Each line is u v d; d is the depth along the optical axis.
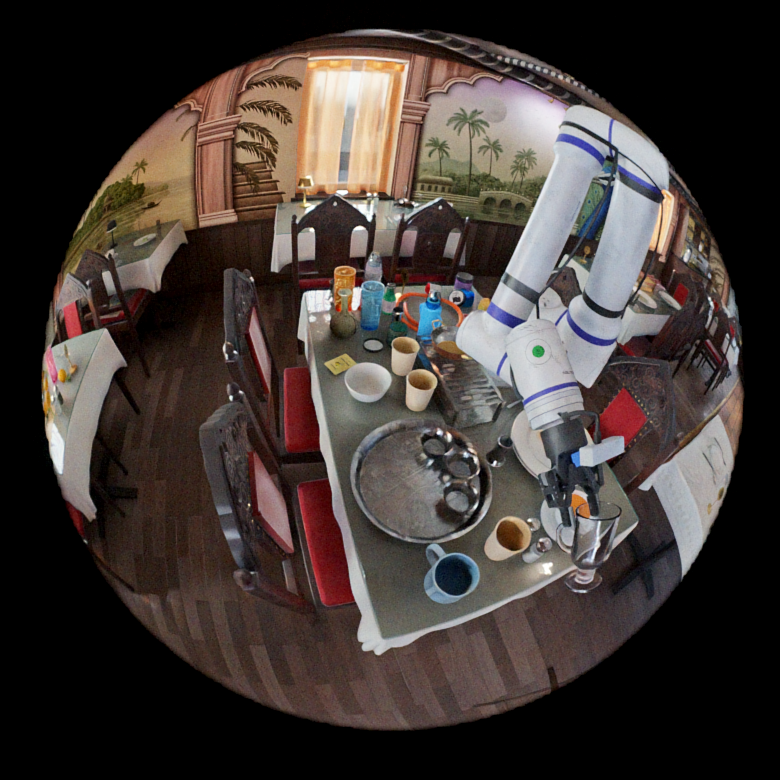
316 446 1.130
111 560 0.922
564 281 1.189
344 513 0.688
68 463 0.592
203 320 2.297
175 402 1.717
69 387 0.765
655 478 0.916
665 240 3.555
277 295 2.623
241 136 1.767
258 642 0.925
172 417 1.639
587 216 3.045
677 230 3.358
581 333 0.748
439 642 1.030
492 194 2.674
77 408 0.740
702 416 2.202
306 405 1.240
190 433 1.590
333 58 1.478
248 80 1.381
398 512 0.693
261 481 0.636
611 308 0.666
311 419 1.196
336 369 0.987
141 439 1.491
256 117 1.692
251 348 0.938
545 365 0.493
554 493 0.440
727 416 2.284
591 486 0.469
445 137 2.199
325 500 0.979
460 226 1.793
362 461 0.773
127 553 1.010
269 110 1.684
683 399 2.338
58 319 0.958
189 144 1.624
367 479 0.744
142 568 0.991
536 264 0.583
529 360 0.509
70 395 0.744
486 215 2.823
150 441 1.497
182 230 2.030
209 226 2.188
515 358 0.535
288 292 2.670
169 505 1.275
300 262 2.079
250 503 0.557
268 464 0.878
